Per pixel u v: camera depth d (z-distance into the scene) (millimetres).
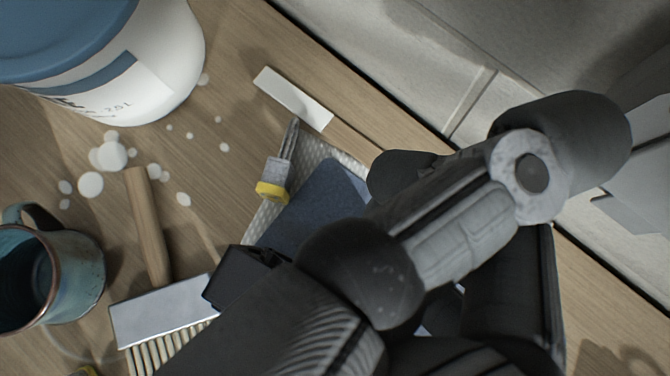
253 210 430
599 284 393
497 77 292
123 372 414
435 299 69
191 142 448
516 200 73
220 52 462
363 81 444
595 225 369
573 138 76
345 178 425
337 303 58
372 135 433
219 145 445
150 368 389
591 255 430
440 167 78
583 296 392
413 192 72
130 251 433
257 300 60
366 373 56
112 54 325
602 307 390
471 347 63
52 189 451
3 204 452
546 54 239
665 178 158
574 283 395
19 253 403
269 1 501
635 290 423
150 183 432
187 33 407
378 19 346
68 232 408
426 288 66
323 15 420
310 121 435
